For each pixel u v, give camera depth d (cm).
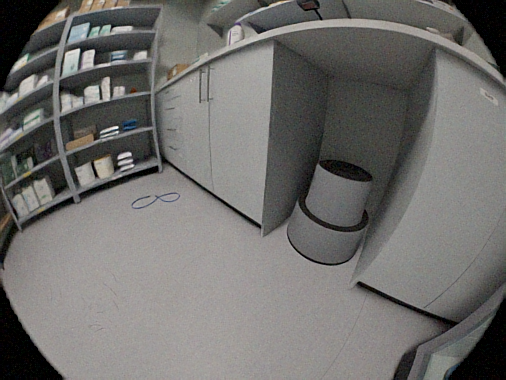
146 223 78.6
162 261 58.1
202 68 64.5
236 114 59.5
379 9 22.3
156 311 37.0
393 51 20.4
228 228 82.6
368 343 25.3
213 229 81.0
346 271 57.0
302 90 57.0
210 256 64.8
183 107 91.1
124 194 104.2
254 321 40.0
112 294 35.7
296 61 47.1
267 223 75.5
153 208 92.3
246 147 61.9
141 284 45.1
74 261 38.7
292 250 70.3
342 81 68.8
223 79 57.4
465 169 12.4
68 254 39.8
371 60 32.7
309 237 61.9
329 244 56.9
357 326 33.1
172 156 135.5
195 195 110.8
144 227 75.3
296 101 56.7
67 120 67.6
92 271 40.1
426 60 13.8
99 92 70.9
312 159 89.4
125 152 118.7
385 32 14.5
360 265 51.0
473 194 10.9
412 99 36.0
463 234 13.5
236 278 55.9
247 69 47.4
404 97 47.4
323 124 85.3
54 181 72.7
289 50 42.1
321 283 53.2
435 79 12.4
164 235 72.6
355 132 76.2
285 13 54.6
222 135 70.3
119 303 33.8
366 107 65.8
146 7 48.2
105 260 48.7
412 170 30.5
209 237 75.4
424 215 23.8
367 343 25.4
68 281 27.5
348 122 77.0
